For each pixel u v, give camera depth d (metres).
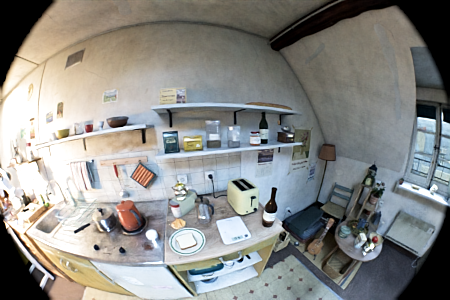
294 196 1.486
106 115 0.630
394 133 0.449
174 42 0.669
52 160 0.432
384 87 0.353
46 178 0.390
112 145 0.691
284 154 1.236
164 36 0.625
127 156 0.743
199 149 0.742
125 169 0.752
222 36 0.770
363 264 0.401
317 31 0.489
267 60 0.953
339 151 1.375
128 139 0.732
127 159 0.735
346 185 1.298
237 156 1.038
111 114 0.645
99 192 0.685
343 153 1.322
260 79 0.971
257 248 0.571
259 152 1.113
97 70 0.501
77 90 0.462
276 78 1.023
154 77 0.701
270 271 0.831
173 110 0.713
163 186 0.880
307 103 1.233
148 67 0.663
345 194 1.298
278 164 1.233
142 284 0.367
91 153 0.626
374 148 0.776
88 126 0.466
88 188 0.599
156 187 0.862
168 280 0.418
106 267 0.274
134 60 0.606
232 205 0.795
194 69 0.782
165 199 0.899
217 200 0.913
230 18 0.633
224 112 0.932
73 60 0.339
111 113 0.643
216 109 0.814
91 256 0.233
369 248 0.337
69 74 0.371
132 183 0.788
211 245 0.497
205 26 0.698
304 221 1.207
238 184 0.839
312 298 0.373
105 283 0.271
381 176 0.753
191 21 0.639
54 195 0.448
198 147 0.738
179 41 0.679
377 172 0.818
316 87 1.011
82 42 0.318
